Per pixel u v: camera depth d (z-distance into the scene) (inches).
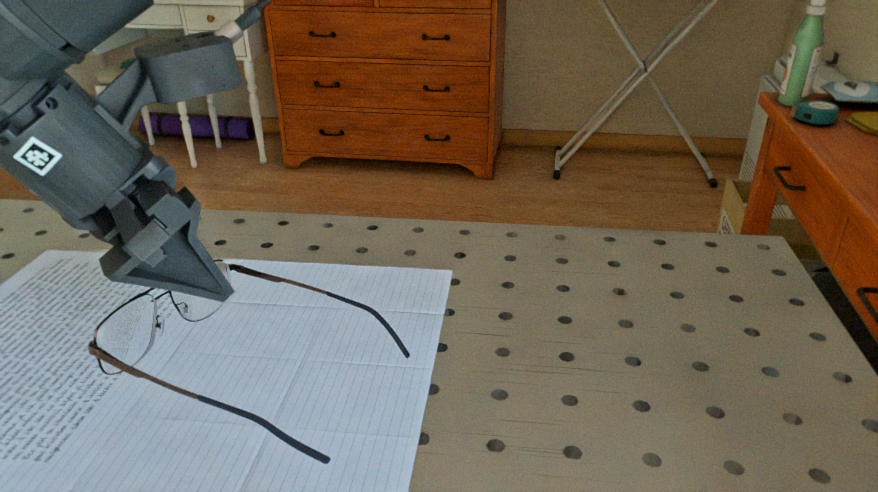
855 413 18.55
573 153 121.39
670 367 20.32
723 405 18.86
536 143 134.66
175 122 140.32
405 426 18.26
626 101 128.11
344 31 112.22
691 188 116.07
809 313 22.72
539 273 25.21
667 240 27.34
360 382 19.88
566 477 16.67
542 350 21.12
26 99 12.59
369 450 17.52
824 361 20.50
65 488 16.61
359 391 19.53
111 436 18.12
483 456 17.30
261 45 122.04
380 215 108.45
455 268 25.61
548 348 21.20
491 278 24.94
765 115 98.15
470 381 19.87
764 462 17.04
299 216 29.73
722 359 20.63
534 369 20.31
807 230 49.02
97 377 20.27
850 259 41.85
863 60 86.99
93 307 23.58
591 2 120.76
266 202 113.37
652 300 23.52
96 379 20.19
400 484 16.53
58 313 23.29
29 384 20.04
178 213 13.94
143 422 18.56
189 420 18.59
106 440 17.99
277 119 142.20
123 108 14.38
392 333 16.70
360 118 119.23
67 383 20.05
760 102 59.22
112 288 24.66
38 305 23.75
